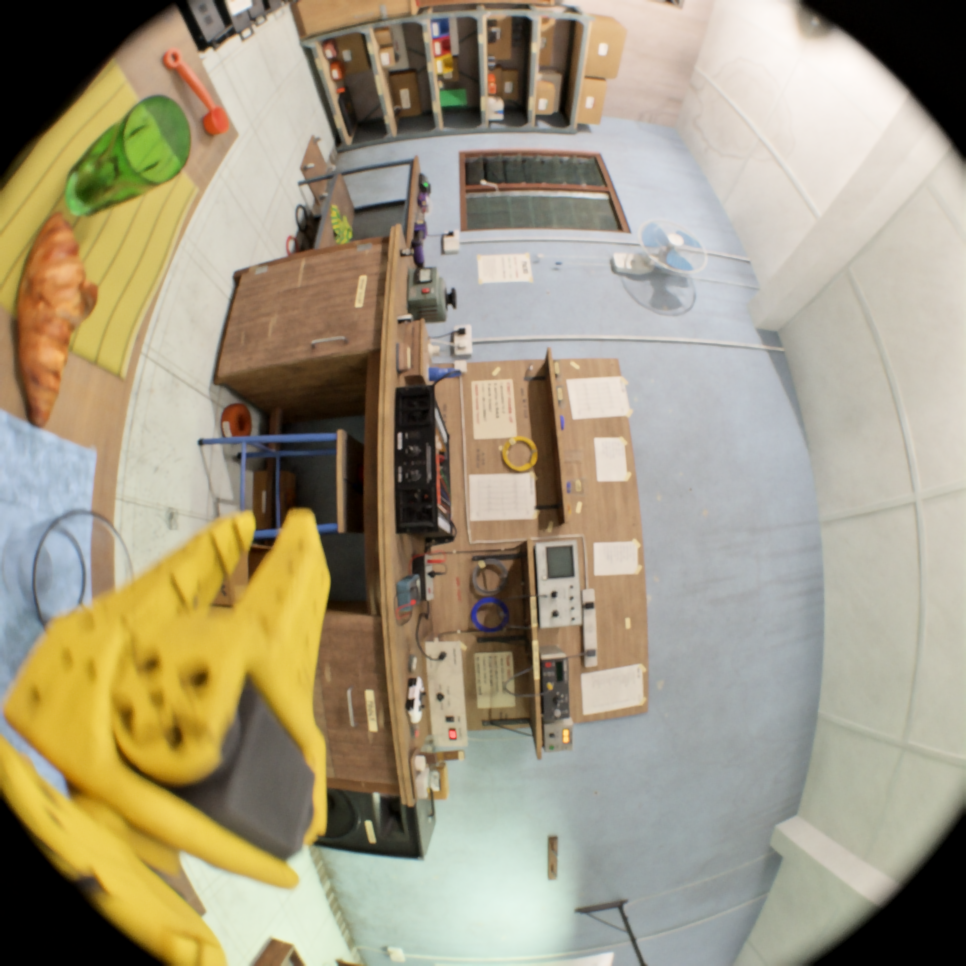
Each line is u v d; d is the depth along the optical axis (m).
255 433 1.884
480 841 1.714
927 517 1.117
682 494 2.053
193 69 0.192
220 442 1.405
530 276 2.305
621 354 2.202
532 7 1.419
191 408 1.351
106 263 0.205
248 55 0.996
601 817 1.729
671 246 2.062
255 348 1.453
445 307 1.773
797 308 1.934
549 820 1.736
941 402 0.977
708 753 1.779
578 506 2.032
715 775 1.746
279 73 1.365
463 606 1.953
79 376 0.202
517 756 1.820
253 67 1.097
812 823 1.420
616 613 1.932
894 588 1.321
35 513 0.157
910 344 1.113
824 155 1.195
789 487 2.047
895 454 1.337
